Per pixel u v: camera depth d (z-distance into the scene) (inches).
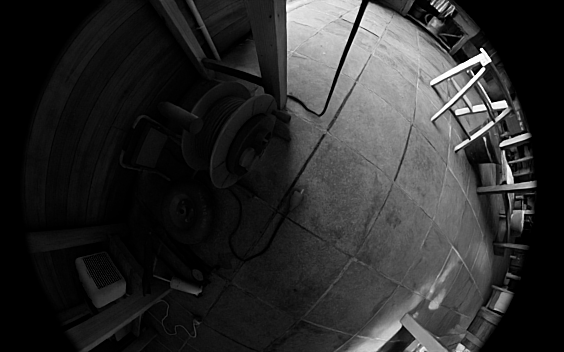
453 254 17.90
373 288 19.14
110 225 17.69
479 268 15.29
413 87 20.87
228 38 20.21
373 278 19.29
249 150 12.76
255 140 13.38
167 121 22.91
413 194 19.78
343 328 18.82
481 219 17.18
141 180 22.37
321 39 22.55
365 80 21.41
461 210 18.45
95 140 10.38
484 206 17.25
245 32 21.86
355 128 20.96
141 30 6.51
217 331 19.88
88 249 12.53
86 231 11.21
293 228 20.54
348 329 18.73
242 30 20.79
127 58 8.09
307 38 22.69
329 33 22.66
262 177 21.20
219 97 11.54
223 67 17.23
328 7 23.84
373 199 20.17
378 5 24.08
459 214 18.46
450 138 19.70
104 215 16.44
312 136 21.19
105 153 13.17
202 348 19.54
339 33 22.57
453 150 19.49
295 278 20.03
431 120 20.05
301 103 21.63
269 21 7.13
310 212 20.54
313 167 20.89
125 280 14.51
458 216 18.47
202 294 20.47
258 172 21.27
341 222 20.23
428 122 20.26
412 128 20.42
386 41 22.07
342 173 20.64
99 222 15.32
